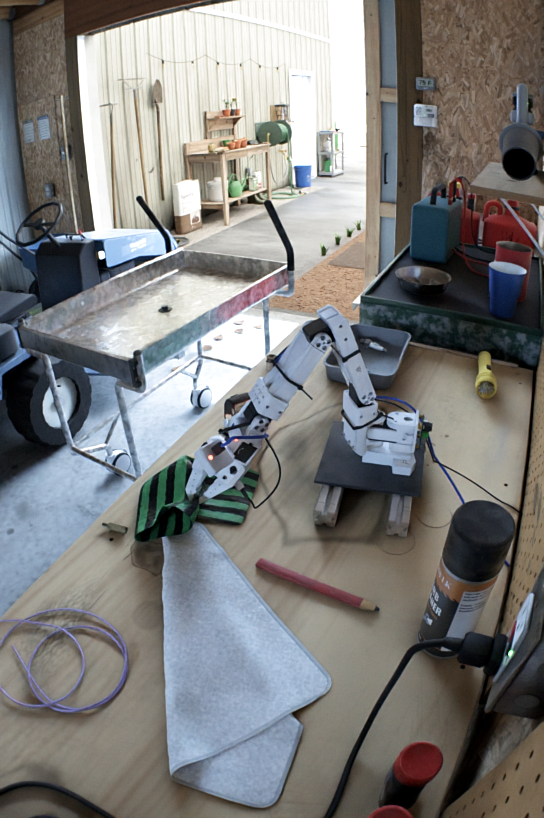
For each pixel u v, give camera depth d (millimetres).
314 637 579
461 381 1057
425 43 2088
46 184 3641
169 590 627
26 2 2563
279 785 418
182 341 1604
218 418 975
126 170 4875
